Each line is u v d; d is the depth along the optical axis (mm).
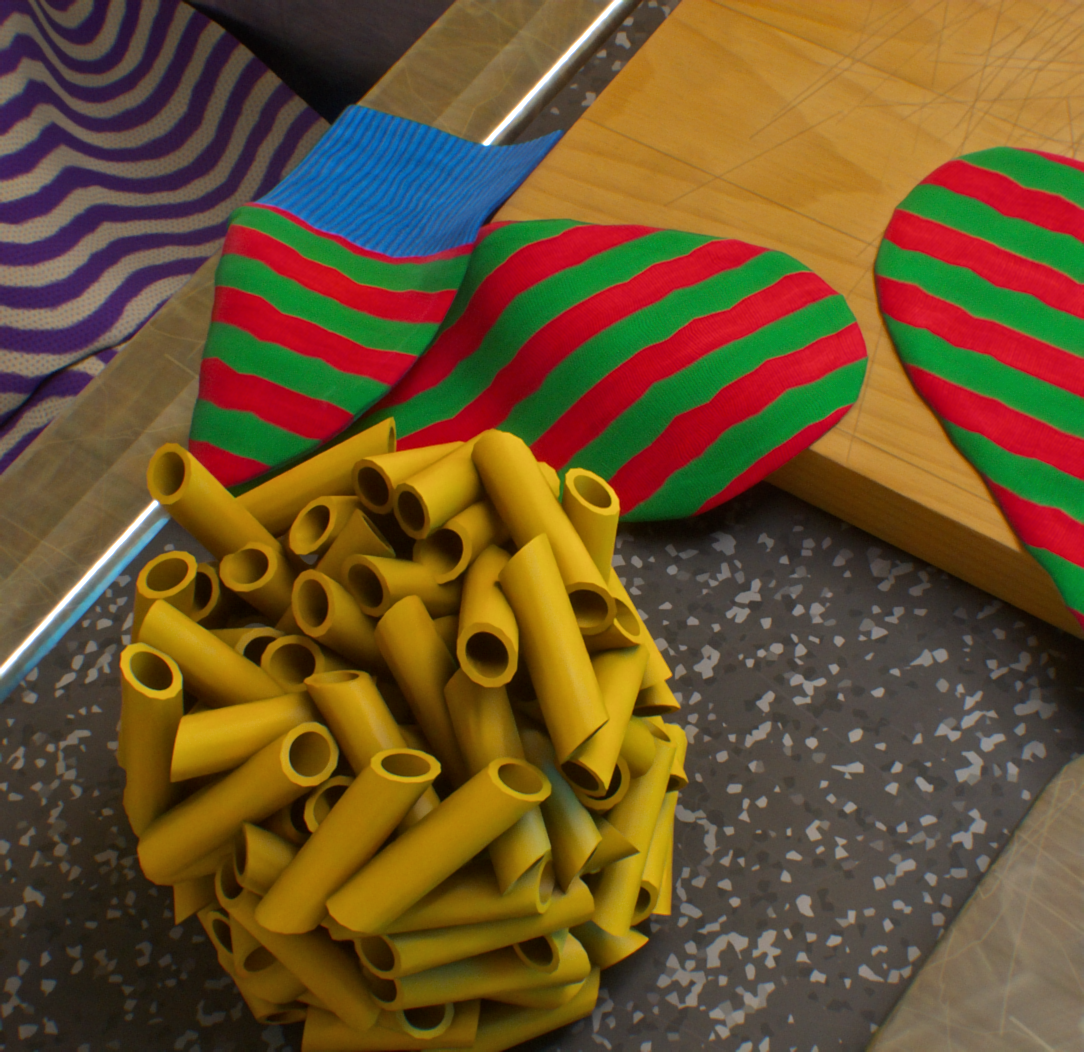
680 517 489
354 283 529
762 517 497
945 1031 413
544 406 505
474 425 515
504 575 392
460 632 384
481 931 400
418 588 403
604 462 497
